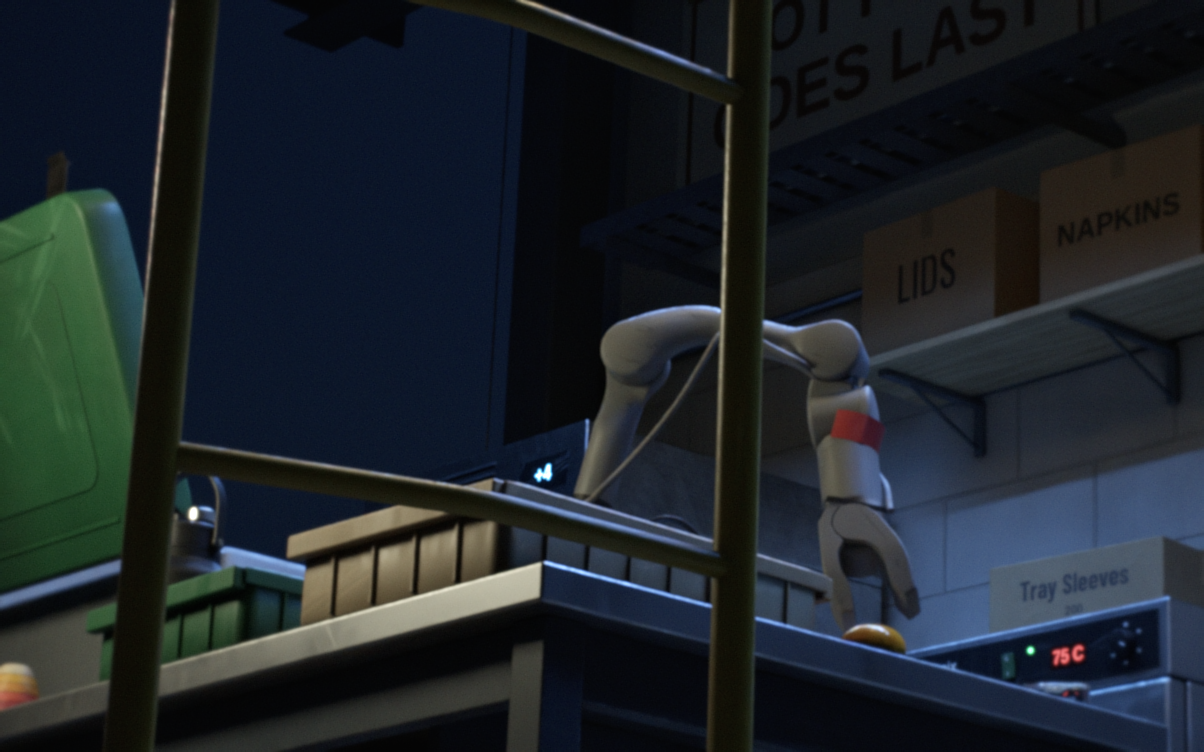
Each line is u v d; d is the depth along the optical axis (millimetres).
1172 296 5748
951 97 6276
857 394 3403
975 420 6367
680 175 7430
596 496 3422
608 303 7561
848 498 3340
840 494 3345
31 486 3749
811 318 6850
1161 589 5147
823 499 3366
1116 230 5860
